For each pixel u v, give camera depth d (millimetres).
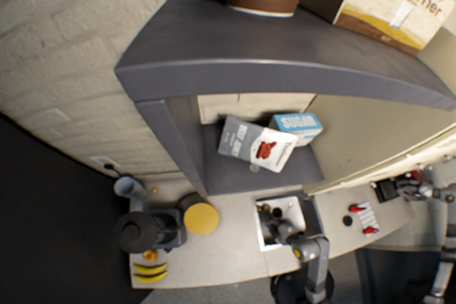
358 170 272
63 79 215
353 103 263
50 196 337
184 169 157
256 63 55
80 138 396
